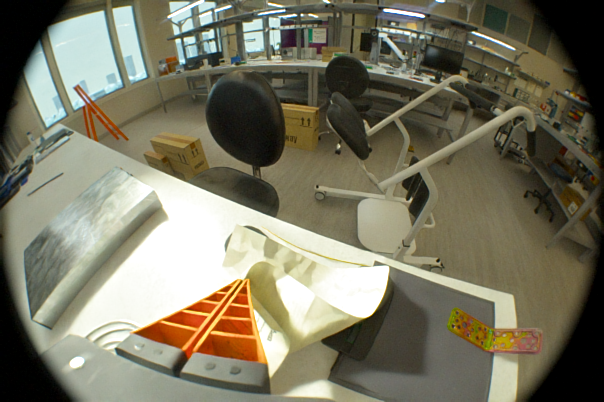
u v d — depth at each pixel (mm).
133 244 271
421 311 198
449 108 2157
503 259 1018
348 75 1505
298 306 166
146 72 3555
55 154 682
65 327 140
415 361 155
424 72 2410
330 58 2324
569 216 891
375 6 1589
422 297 211
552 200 1459
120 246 266
